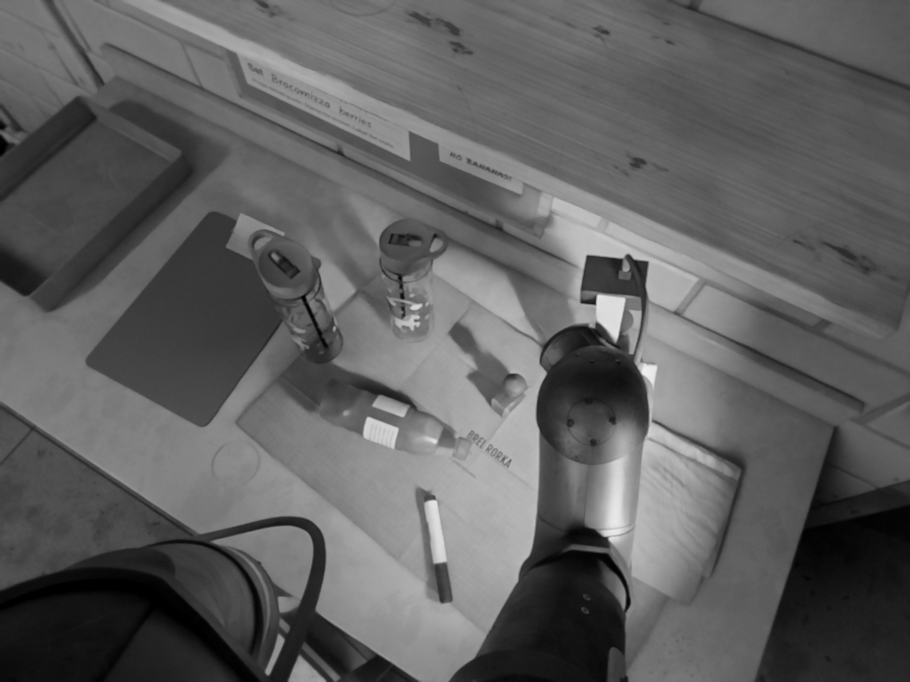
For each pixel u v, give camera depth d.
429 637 0.731
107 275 0.941
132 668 0.154
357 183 0.987
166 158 1.037
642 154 0.435
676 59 0.477
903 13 0.432
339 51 0.476
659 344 0.902
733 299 0.774
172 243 0.968
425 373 0.873
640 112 0.452
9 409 1.782
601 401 0.446
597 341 0.566
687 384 0.875
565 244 0.864
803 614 1.572
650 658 0.724
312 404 0.850
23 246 0.958
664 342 0.900
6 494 1.677
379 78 0.464
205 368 0.873
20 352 0.884
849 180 0.427
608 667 0.340
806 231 0.408
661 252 0.772
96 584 0.179
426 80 0.464
